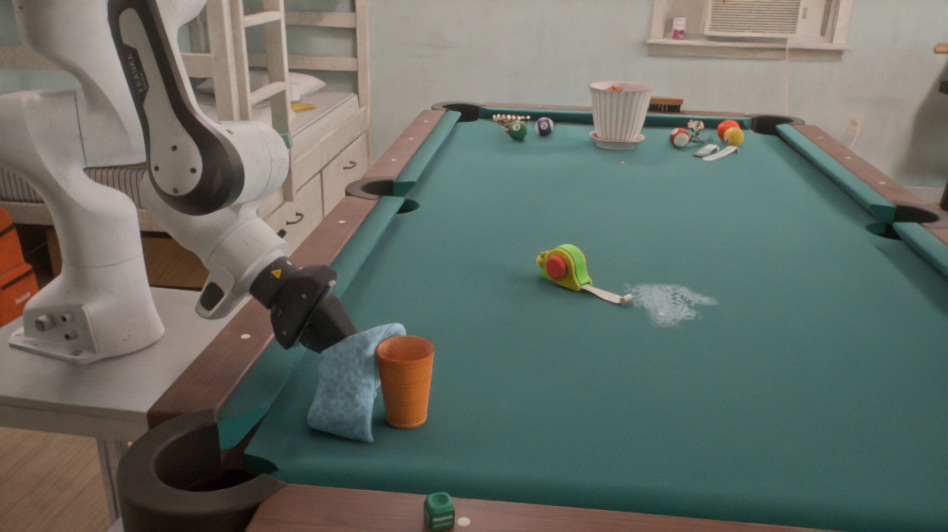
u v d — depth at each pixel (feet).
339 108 13.858
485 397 3.351
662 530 2.411
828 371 3.638
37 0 3.378
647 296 4.377
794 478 2.887
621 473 2.886
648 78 14.761
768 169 7.061
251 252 3.072
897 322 4.148
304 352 3.453
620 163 7.140
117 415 3.573
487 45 14.832
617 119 7.486
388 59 15.110
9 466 6.913
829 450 3.056
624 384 3.481
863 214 5.880
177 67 2.788
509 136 8.079
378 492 2.544
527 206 5.877
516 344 3.810
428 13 14.728
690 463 2.954
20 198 9.825
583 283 4.417
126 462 2.653
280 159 3.113
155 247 10.026
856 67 14.339
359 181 5.887
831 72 14.410
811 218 5.763
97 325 3.932
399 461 2.921
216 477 2.976
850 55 14.275
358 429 2.987
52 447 7.179
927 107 14.471
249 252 3.071
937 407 3.372
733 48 14.380
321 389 3.049
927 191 14.978
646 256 4.962
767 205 6.040
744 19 13.894
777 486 2.840
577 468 2.907
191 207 2.805
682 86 14.753
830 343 3.903
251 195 3.021
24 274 9.114
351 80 15.327
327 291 3.035
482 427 3.141
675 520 2.455
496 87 15.098
